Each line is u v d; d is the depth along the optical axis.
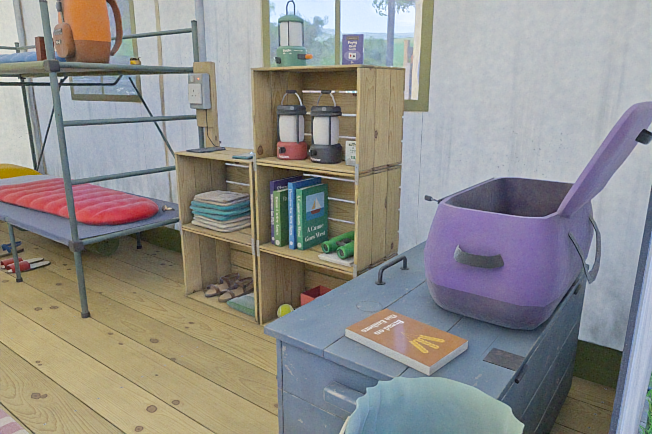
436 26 1.618
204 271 2.226
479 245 0.975
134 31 2.594
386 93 1.542
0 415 1.373
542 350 1.017
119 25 2.041
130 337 1.819
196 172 2.105
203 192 2.152
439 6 1.599
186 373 1.590
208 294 2.143
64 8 1.929
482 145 1.613
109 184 3.067
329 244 1.671
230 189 2.245
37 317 1.975
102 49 1.979
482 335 0.978
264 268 1.860
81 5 1.893
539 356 1.001
